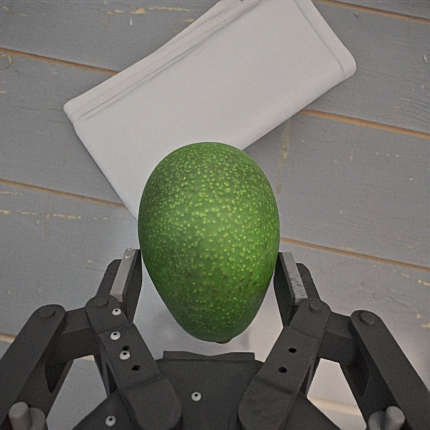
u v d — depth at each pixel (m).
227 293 0.162
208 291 0.161
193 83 0.331
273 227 0.167
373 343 0.133
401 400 0.113
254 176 0.164
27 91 0.379
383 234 0.358
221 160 0.162
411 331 0.337
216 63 0.329
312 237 0.354
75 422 0.310
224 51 0.328
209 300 0.164
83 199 0.355
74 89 0.382
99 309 0.144
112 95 0.350
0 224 0.346
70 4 0.405
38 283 0.335
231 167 0.161
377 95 0.393
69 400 0.313
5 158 0.361
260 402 0.103
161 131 0.335
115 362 0.116
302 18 0.327
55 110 0.375
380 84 0.396
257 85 0.328
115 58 0.392
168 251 0.158
